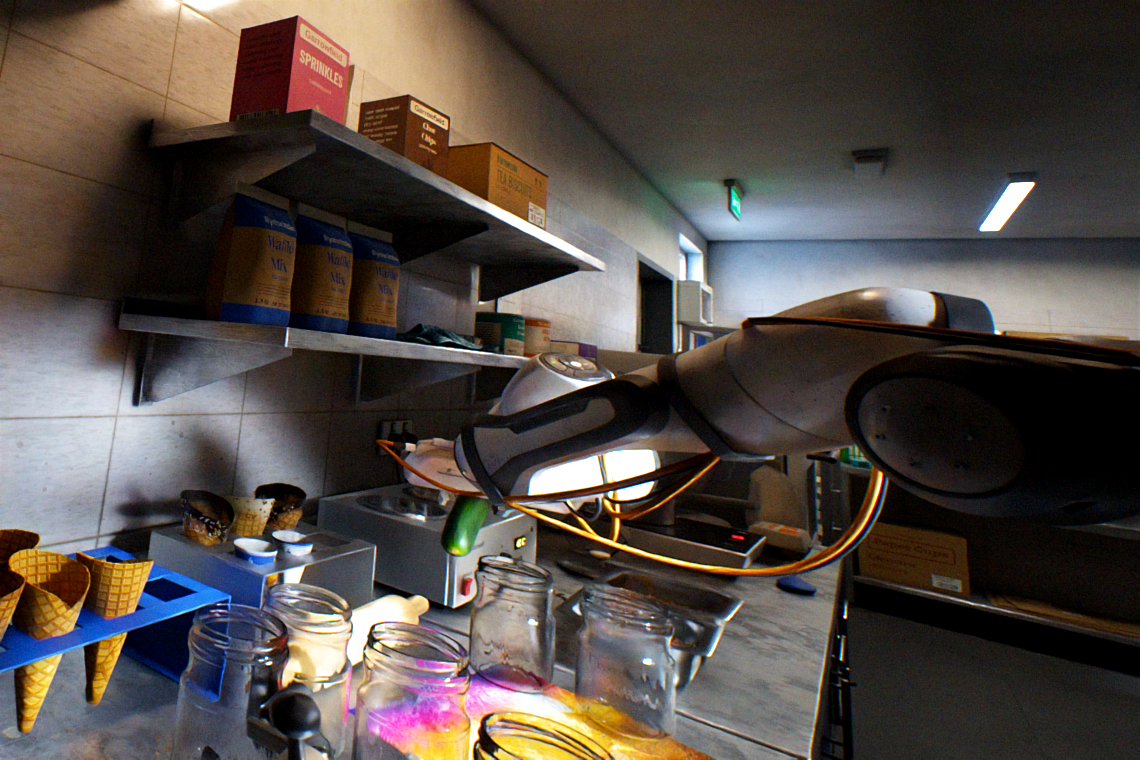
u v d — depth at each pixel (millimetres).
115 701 706
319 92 1041
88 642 613
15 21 923
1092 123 2437
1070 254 3969
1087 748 2463
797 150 3021
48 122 955
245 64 1049
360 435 1513
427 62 1822
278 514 1044
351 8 1552
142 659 795
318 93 1038
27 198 927
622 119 2872
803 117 2654
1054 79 2151
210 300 959
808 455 1976
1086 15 1796
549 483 673
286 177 1160
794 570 557
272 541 974
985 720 2602
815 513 2235
